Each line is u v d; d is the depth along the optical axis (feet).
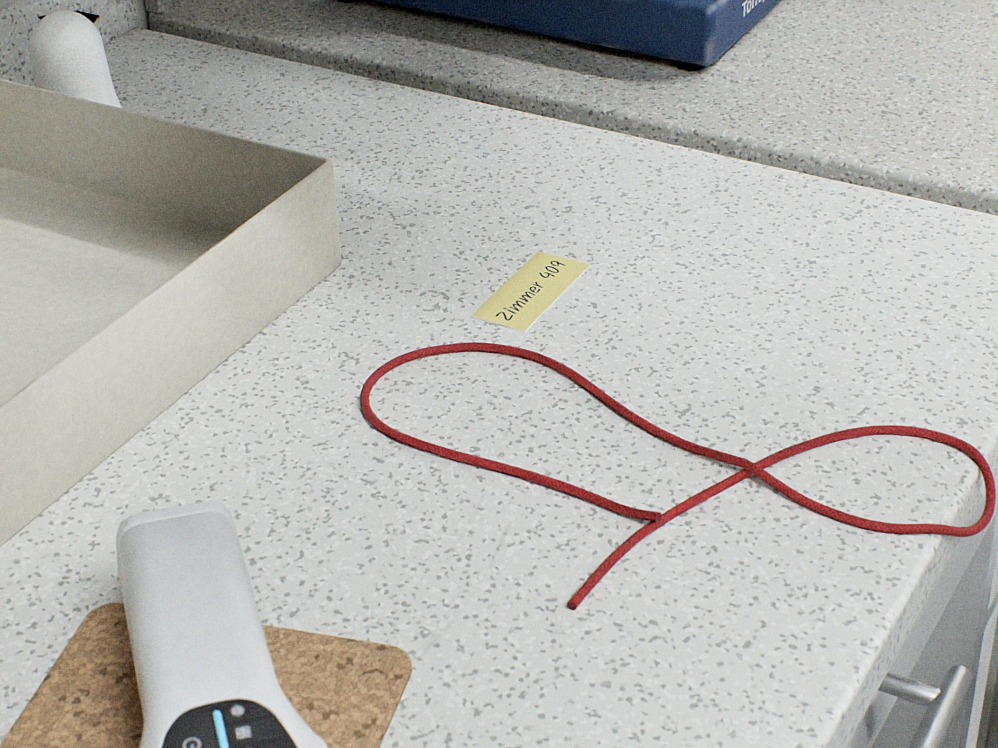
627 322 2.921
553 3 3.747
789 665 2.260
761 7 3.808
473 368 2.823
